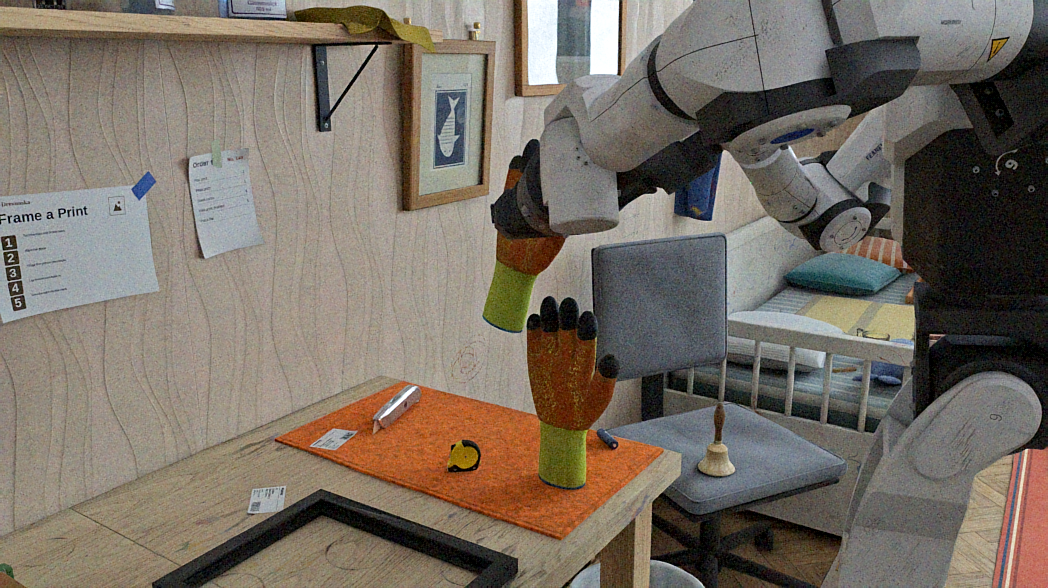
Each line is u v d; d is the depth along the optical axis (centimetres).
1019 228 81.2
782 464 194.7
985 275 84.5
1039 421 86.6
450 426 135.1
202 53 119.6
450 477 118.1
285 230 136.4
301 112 135.7
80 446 112.6
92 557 100.2
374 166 151.1
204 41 119.6
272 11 115.1
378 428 133.3
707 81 54.3
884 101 54.7
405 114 153.3
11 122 100.0
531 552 100.3
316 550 101.2
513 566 94.9
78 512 110.7
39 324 105.9
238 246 128.5
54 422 109.2
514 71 182.4
